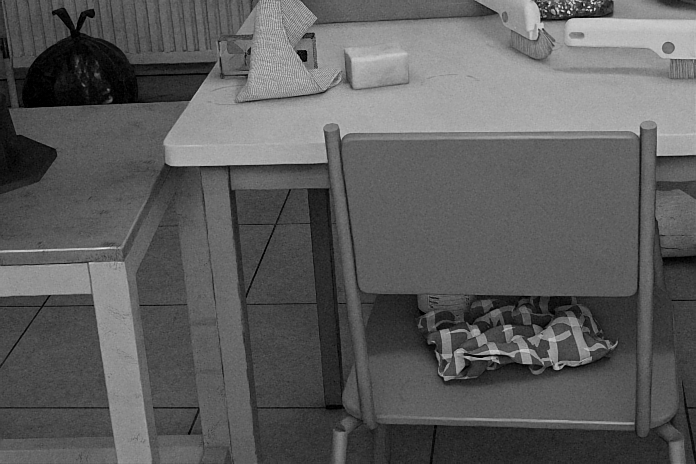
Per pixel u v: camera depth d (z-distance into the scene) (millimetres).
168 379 2730
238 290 1731
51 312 3032
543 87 1737
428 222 1478
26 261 1505
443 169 1437
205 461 2054
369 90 1771
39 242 1517
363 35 2001
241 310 1742
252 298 3030
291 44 1797
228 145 1624
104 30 4111
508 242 1479
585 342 1723
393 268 1520
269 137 1636
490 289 1518
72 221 1565
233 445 1815
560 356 1718
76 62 3883
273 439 2507
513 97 1710
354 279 1536
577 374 1715
